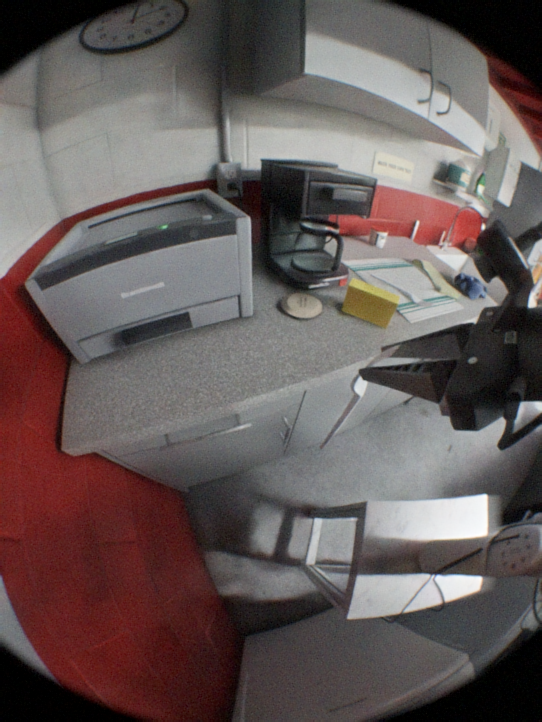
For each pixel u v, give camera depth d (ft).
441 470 3.515
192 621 1.227
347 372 1.526
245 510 3.298
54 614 0.266
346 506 1.826
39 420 0.981
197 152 1.603
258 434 2.213
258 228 2.518
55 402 1.208
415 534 1.226
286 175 1.351
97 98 0.728
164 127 1.278
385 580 1.020
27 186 0.850
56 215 1.412
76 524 0.889
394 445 3.957
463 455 3.642
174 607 1.193
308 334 1.641
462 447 3.761
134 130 1.187
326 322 1.727
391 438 4.055
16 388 0.844
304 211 1.392
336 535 2.981
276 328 1.676
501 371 0.257
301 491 3.504
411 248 2.931
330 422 2.873
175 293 1.332
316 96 1.145
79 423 1.156
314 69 0.624
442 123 0.955
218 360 1.485
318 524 2.784
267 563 2.717
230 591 2.375
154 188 1.743
